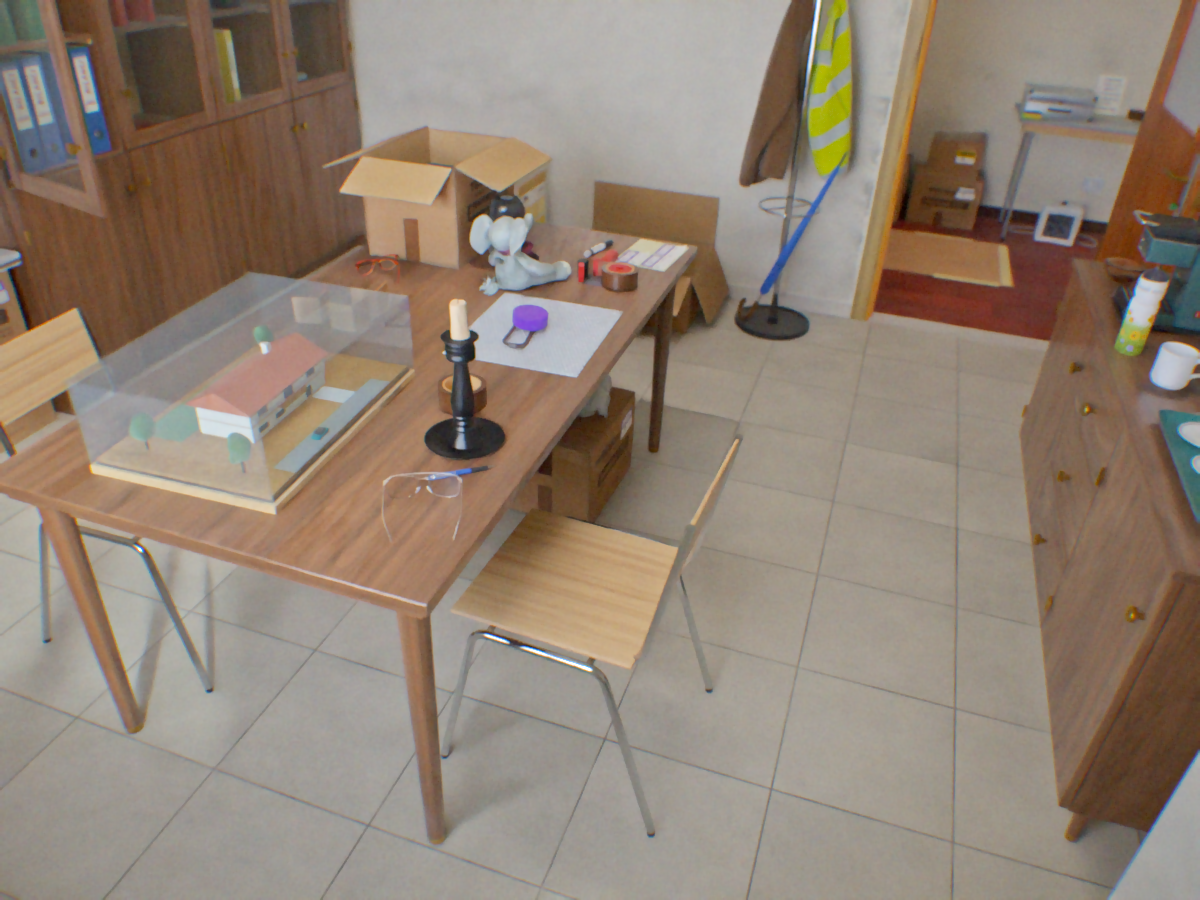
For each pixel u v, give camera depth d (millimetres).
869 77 3724
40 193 2721
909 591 2612
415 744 1697
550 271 2476
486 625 2428
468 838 1884
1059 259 5123
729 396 3572
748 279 4354
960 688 2296
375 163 2495
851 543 2795
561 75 4153
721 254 4336
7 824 1857
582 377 2066
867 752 2114
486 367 2089
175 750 2039
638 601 1877
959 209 5462
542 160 2704
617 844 1886
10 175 2836
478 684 2249
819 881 1830
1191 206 2770
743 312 4249
